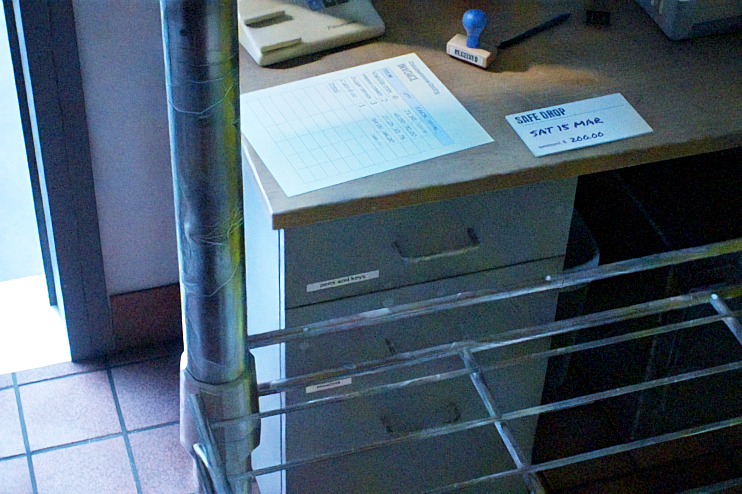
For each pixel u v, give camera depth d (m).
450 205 1.752
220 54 0.451
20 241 2.711
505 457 2.121
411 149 1.737
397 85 1.841
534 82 1.859
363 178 1.692
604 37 1.949
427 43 1.922
